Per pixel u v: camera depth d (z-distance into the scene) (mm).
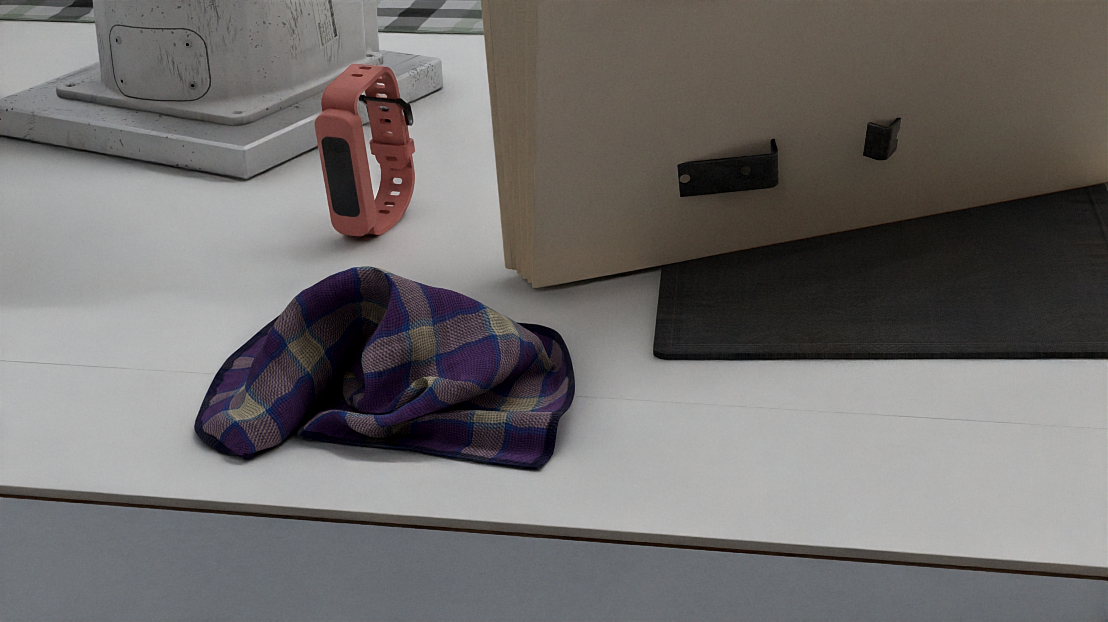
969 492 864
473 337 933
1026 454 891
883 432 913
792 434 915
